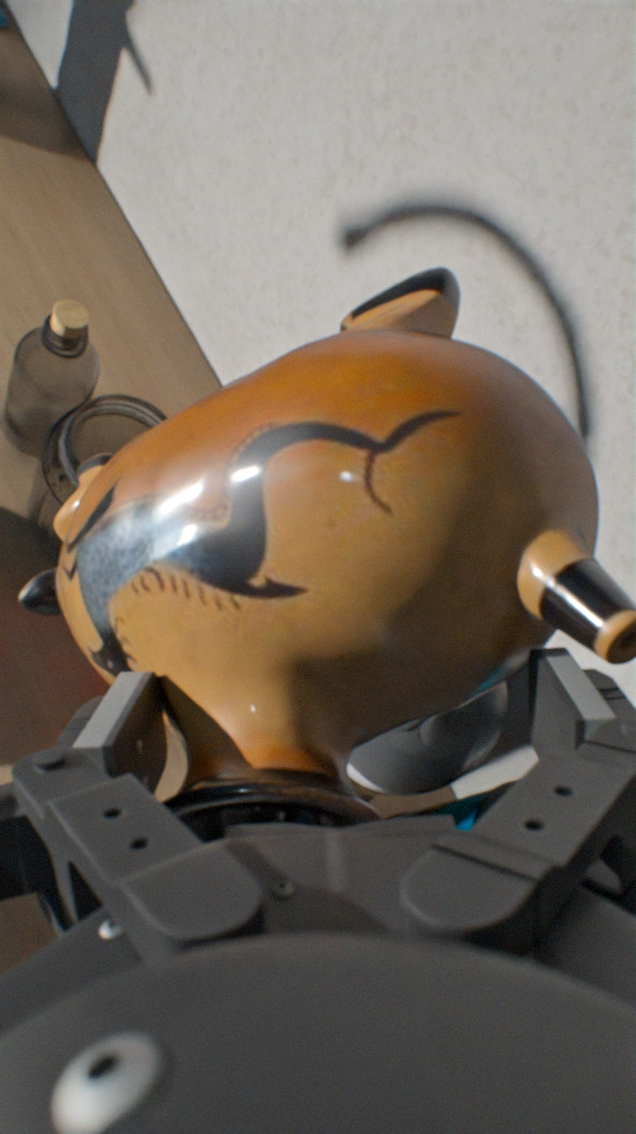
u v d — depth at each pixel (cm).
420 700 18.0
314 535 15.9
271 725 16.8
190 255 50.1
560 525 16.2
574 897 9.8
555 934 9.2
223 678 17.1
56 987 9.1
